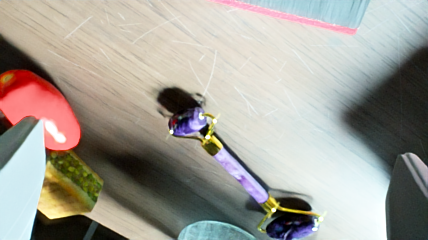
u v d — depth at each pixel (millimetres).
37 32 327
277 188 387
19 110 333
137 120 367
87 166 423
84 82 351
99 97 359
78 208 416
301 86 307
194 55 309
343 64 288
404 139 319
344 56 284
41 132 95
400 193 95
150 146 386
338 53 283
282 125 335
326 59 288
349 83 297
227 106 335
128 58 324
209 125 353
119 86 345
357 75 291
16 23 326
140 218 469
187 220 452
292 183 378
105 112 369
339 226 402
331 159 348
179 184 414
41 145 95
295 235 390
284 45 288
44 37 329
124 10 297
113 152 403
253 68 305
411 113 302
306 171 364
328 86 302
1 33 335
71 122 358
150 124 367
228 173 388
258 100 324
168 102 345
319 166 356
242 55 300
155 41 308
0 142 85
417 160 94
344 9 255
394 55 276
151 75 330
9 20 325
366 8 254
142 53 318
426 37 264
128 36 311
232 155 371
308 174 366
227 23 286
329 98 308
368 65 284
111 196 452
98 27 311
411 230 89
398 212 95
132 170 415
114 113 368
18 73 334
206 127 355
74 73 347
